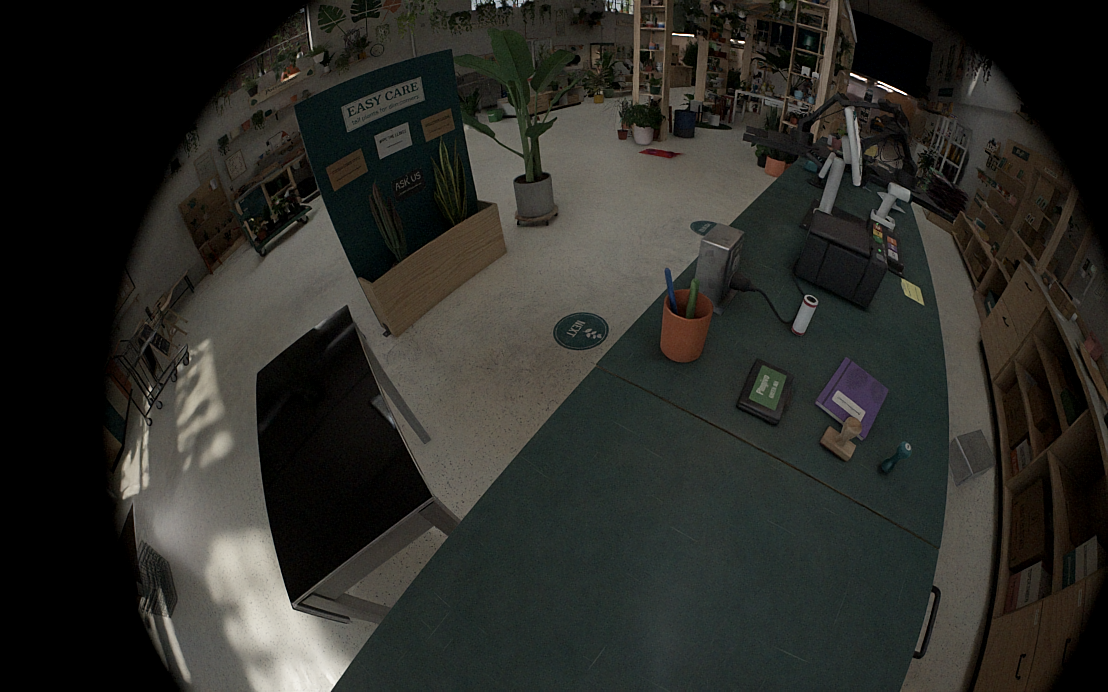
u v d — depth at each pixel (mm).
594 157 3687
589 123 4948
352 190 1361
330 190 1246
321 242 2957
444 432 1587
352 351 821
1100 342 738
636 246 2433
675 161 3631
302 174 4397
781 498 473
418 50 4528
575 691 341
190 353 2123
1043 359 1095
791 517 457
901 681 306
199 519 1186
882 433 529
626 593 409
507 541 442
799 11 1872
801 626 374
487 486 1445
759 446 520
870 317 702
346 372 780
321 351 830
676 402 563
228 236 3502
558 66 1792
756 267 781
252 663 833
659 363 607
